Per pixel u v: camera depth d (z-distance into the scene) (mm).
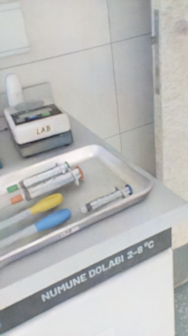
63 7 850
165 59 856
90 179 538
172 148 1010
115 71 995
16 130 605
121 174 534
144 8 950
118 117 1075
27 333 438
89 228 433
